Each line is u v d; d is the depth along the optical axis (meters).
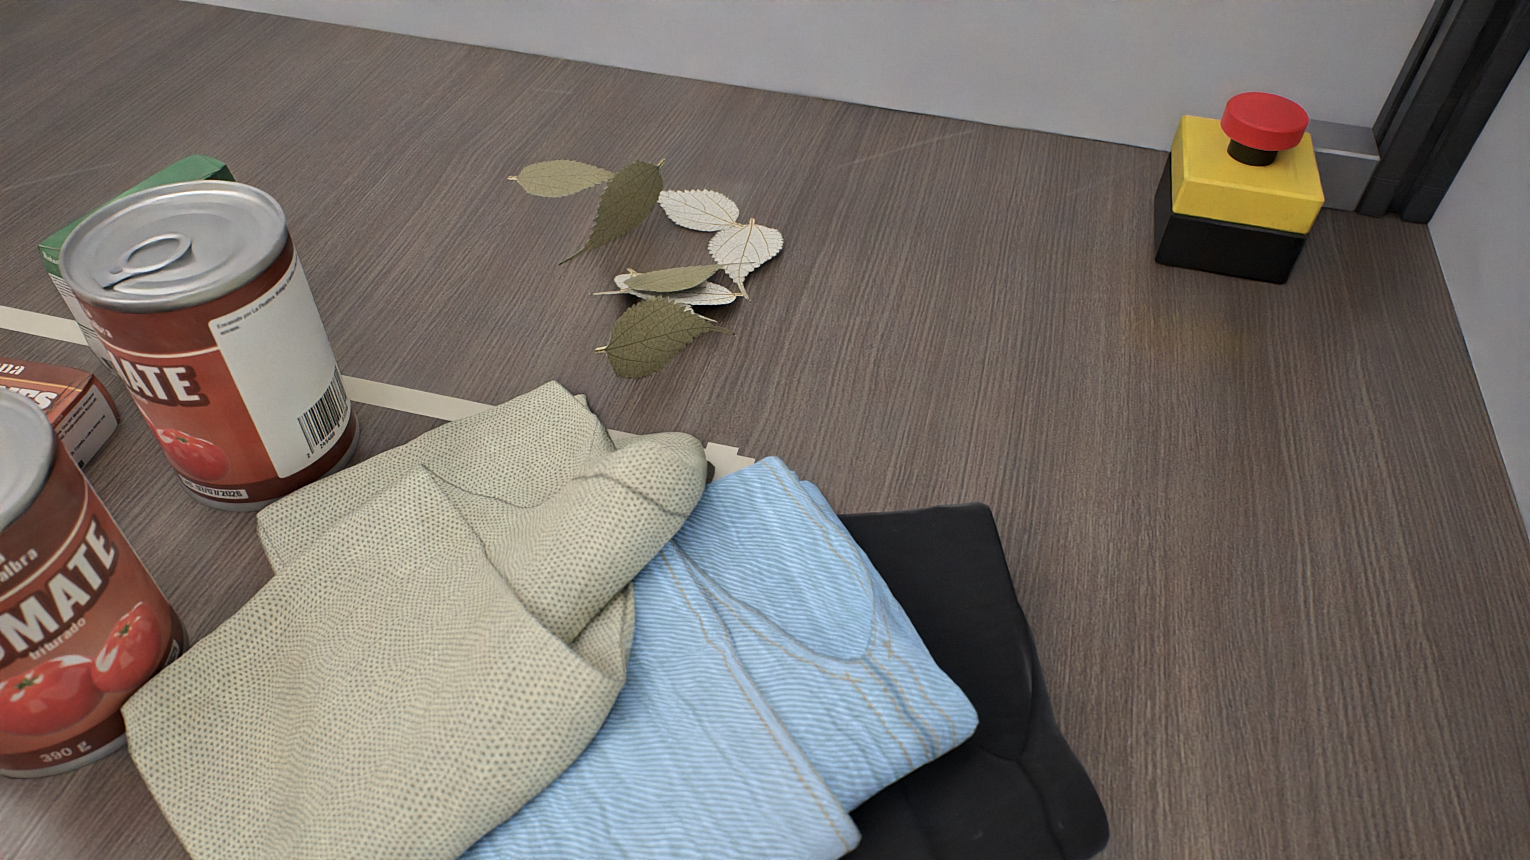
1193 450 0.467
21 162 0.604
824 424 0.472
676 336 0.488
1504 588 0.418
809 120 0.662
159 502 0.430
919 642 0.347
